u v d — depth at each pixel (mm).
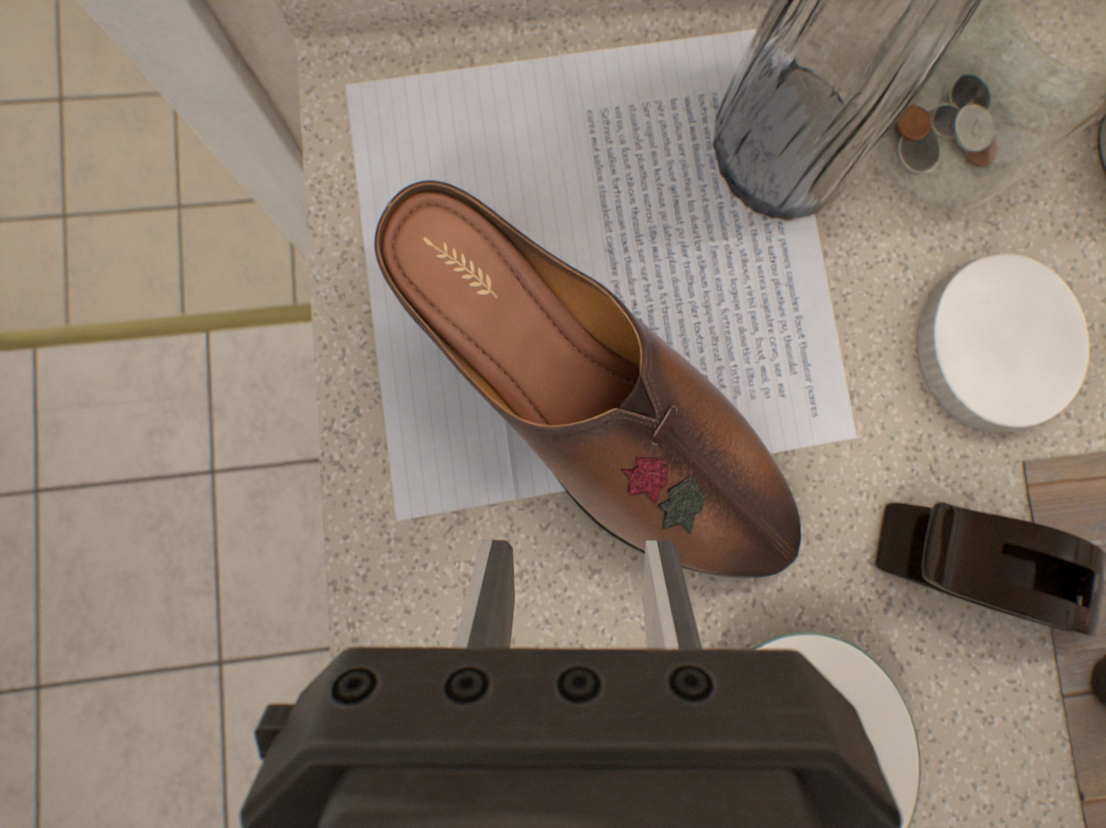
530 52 390
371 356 367
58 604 1204
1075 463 380
